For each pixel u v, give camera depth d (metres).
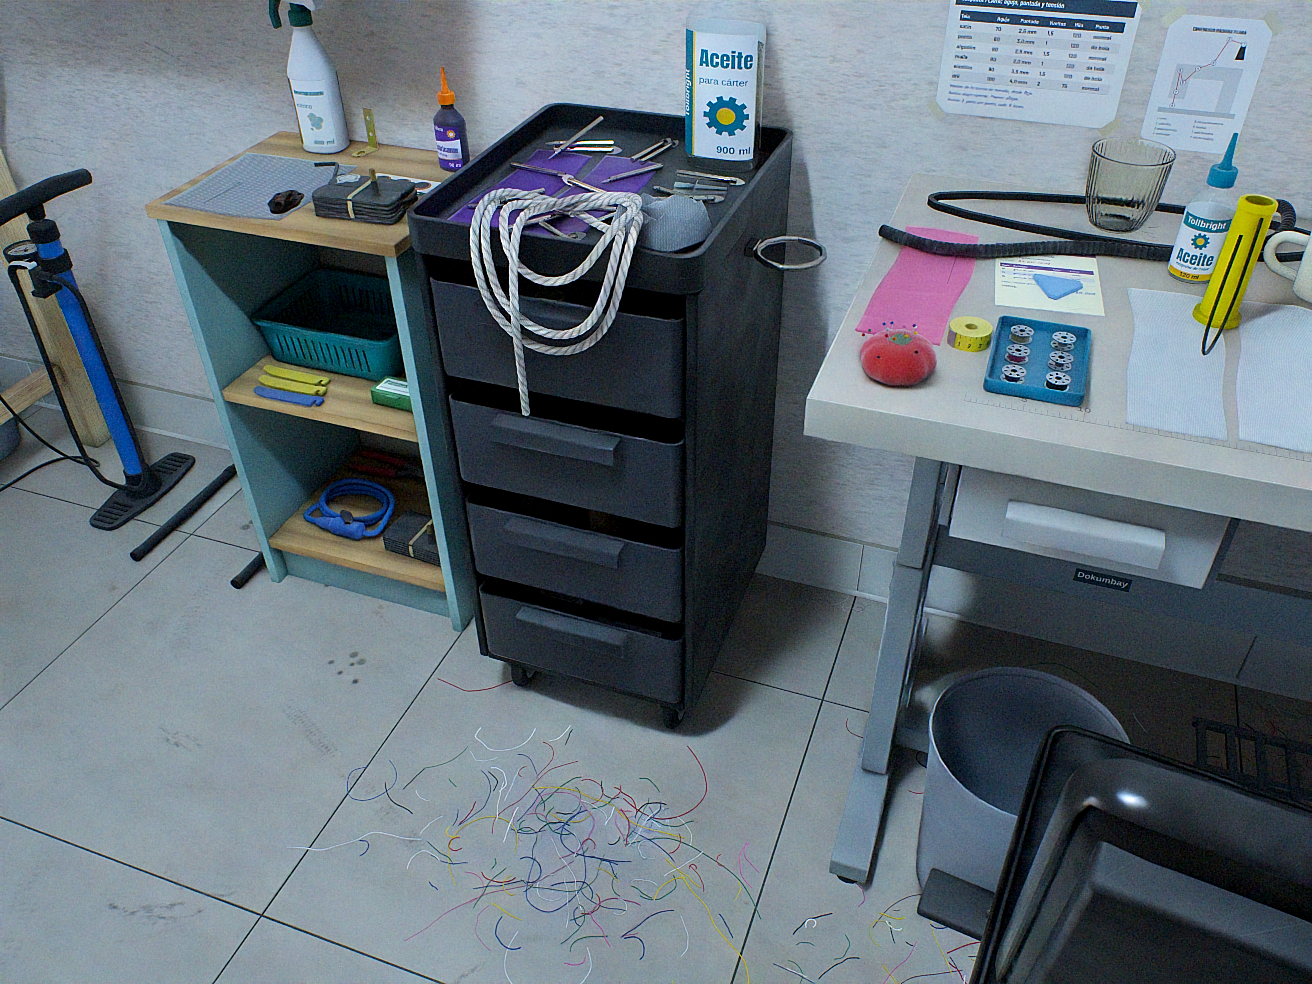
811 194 1.463
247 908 1.399
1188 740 1.593
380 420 1.575
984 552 1.455
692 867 1.436
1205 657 1.675
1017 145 1.332
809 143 1.423
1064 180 1.337
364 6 1.532
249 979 1.324
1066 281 1.107
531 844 1.469
